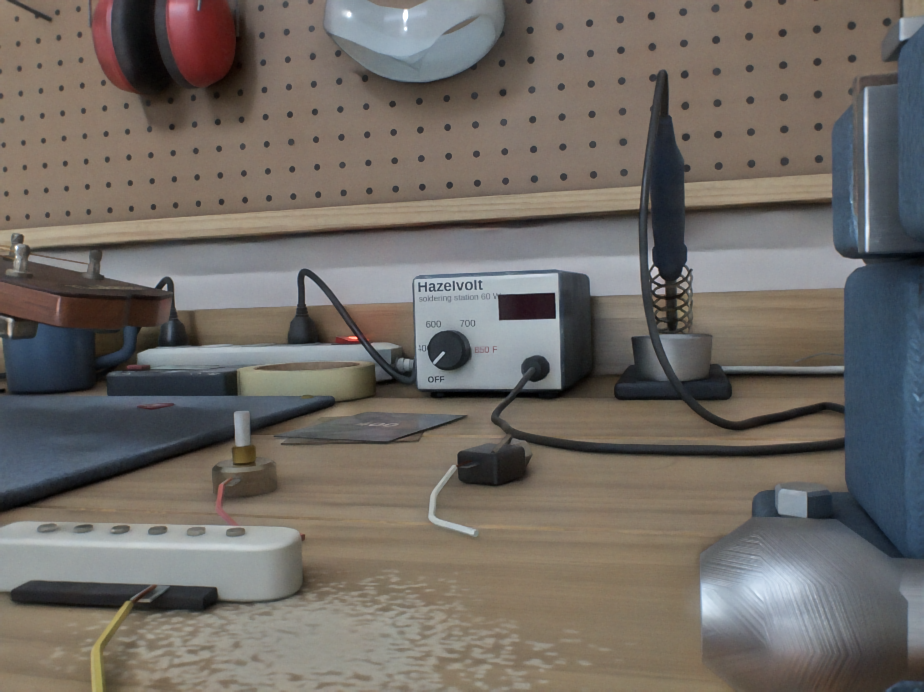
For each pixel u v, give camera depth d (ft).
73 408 1.796
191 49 2.359
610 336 2.339
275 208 2.575
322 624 0.590
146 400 1.911
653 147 1.377
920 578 0.188
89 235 2.733
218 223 2.603
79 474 1.082
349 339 2.454
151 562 0.648
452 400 1.909
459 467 1.002
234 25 2.500
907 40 0.380
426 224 2.478
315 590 0.662
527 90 2.345
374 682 0.497
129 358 2.766
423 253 2.608
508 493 0.979
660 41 2.242
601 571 0.685
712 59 2.209
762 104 2.183
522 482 1.035
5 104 2.822
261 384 1.937
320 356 2.391
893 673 0.184
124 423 1.526
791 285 2.326
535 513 0.883
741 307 2.241
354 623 0.590
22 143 2.812
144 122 2.681
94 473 1.108
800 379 2.118
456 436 1.414
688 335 1.919
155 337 2.734
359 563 0.728
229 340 2.662
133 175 2.703
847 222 0.510
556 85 2.323
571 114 2.317
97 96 2.722
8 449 1.269
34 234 2.791
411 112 2.440
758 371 2.190
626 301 2.322
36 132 2.795
